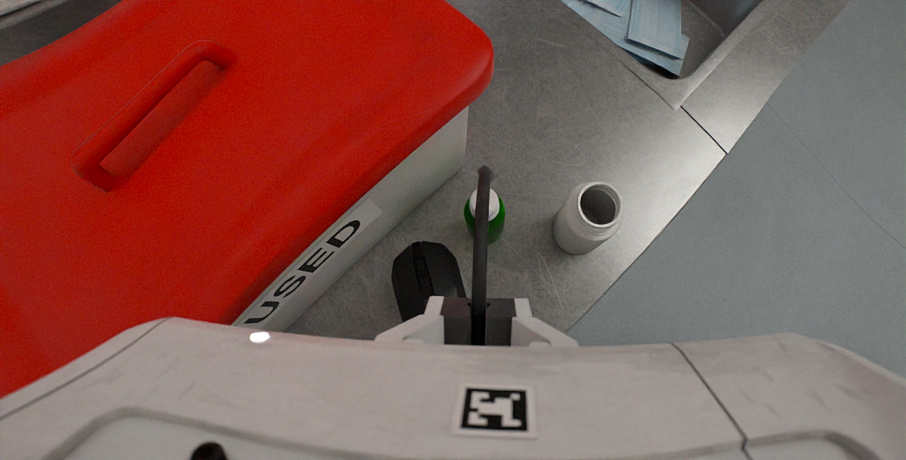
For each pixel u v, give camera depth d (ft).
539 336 0.373
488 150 1.289
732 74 1.332
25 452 0.170
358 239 1.065
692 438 0.198
